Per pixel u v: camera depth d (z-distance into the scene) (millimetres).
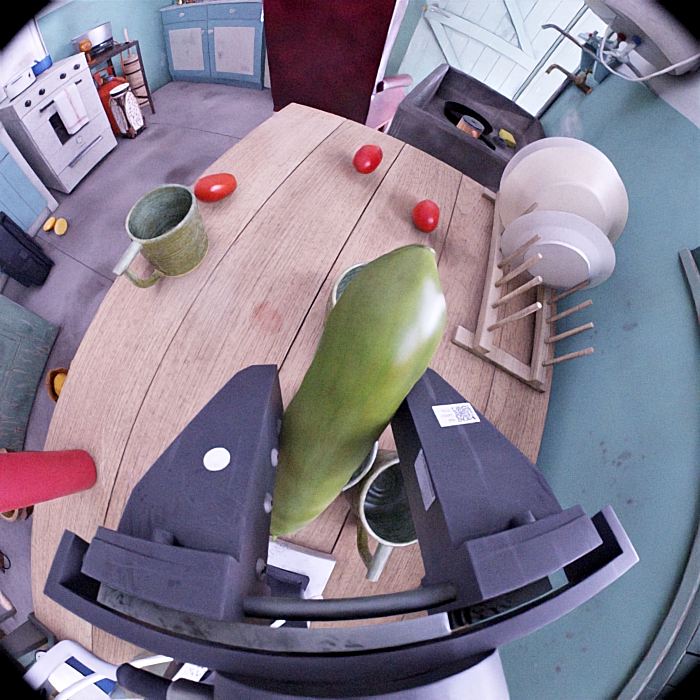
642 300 269
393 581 270
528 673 140
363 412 77
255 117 1393
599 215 276
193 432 70
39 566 133
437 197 434
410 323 67
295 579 229
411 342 68
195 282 303
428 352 73
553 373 434
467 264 408
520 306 418
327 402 79
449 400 88
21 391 618
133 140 1146
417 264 67
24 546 461
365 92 818
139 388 258
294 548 246
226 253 325
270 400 87
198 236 268
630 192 303
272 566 230
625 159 308
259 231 339
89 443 223
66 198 945
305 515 105
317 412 82
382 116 1073
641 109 222
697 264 179
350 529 278
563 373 408
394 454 243
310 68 753
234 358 295
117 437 237
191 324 291
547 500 54
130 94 847
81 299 894
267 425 81
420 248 69
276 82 869
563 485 308
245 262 324
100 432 231
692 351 167
